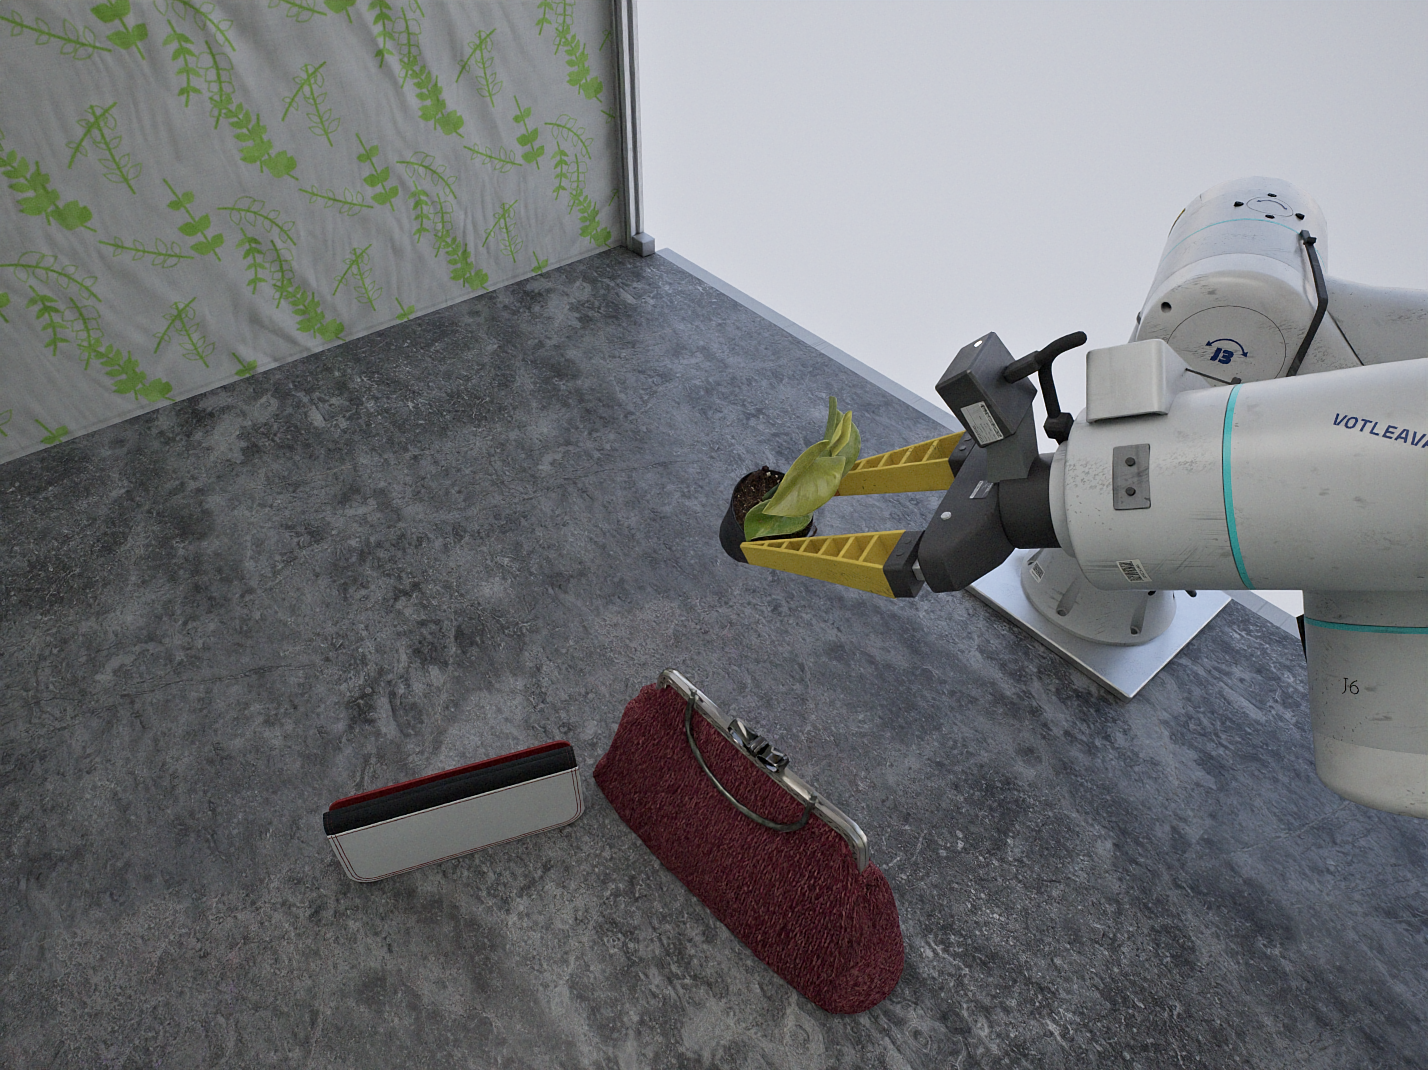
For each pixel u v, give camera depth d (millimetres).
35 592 956
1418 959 719
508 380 1257
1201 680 913
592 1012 675
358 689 878
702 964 702
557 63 1300
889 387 1274
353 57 1119
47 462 1107
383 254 1282
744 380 1272
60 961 691
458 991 683
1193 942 724
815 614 963
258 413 1188
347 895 733
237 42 1031
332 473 1106
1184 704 891
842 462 530
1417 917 743
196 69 1019
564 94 1334
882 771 828
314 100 1116
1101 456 435
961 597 986
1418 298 623
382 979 688
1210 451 403
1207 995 695
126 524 1033
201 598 956
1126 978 702
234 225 1132
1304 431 381
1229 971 708
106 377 1129
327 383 1241
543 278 1465
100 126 989
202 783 802
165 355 1161
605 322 1373
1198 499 405
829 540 547
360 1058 649
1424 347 611
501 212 1370
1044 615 952
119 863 747
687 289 1451
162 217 1075
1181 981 702
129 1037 655
